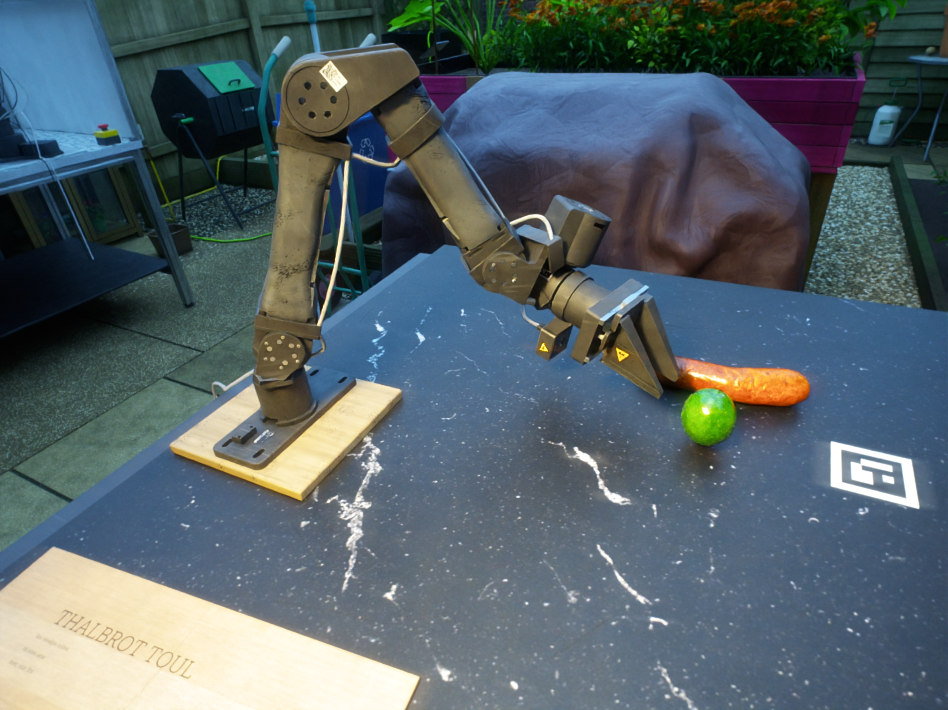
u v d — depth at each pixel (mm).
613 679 439
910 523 548
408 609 499
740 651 453
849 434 657
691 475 616
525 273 643
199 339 2677
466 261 686
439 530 570
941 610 473
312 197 562
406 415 730
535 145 1442
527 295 659
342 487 628
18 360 2600
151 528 592
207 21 4641
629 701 425
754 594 494
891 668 436
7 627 499
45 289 2677
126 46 4097
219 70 3688
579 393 750
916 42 4706
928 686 423
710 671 441
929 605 477
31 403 2303
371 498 612
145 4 4194
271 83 5225
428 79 2601
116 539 582
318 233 588
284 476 628
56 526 605
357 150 3464
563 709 423
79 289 2656
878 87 4963
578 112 1438
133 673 459
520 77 1627
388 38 5613
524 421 707
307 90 498
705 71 2461
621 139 1370
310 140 529
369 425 701
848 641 455
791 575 507
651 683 435
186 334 2725
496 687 439
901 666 436
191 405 2234
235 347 2598
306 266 598
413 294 1025
